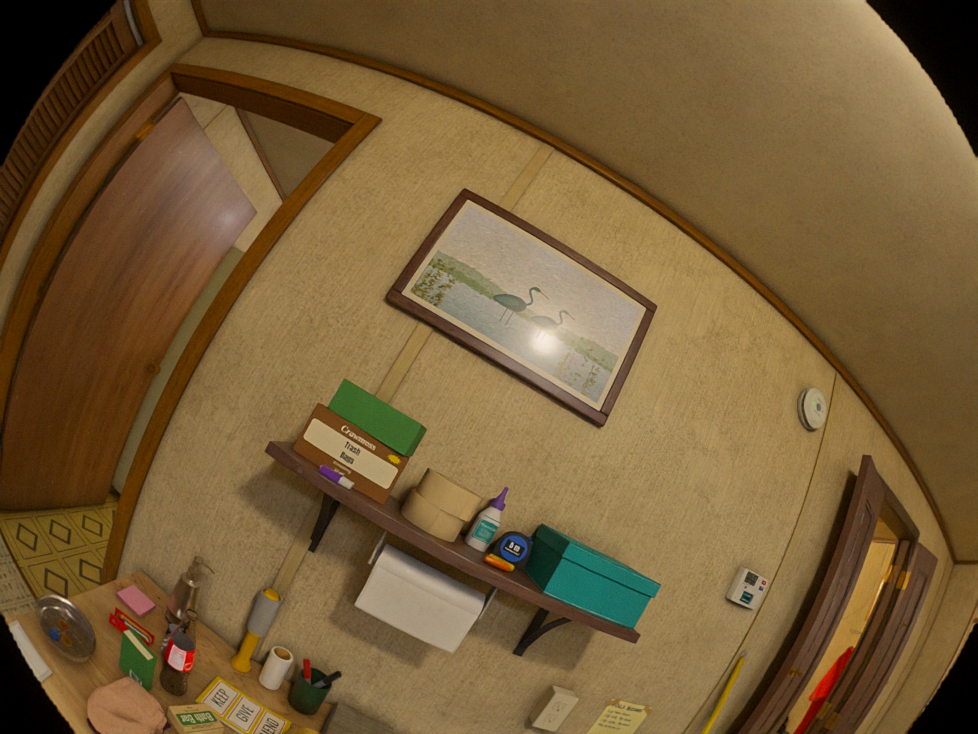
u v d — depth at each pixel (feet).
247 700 1.792
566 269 3.016
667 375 3.092
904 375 2.746
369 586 2.127
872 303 2.490
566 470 2.867
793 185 2.210
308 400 2.663
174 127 3.466
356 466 2.202
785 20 1.098
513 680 2.592
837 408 3.413
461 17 2.297
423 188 2.999
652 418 3.022
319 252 2.808
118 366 4.704
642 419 3.008
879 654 3.015
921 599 3.083
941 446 2.838
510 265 2.952
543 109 2.955
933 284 1.730
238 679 1.956
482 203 2.978
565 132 3.094
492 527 2.497
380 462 2.231
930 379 2.426
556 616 2.711
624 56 2.093
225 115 4.554
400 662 2.498
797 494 3.179
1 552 1.521
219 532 2.426
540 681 2.618
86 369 3.955
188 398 2.513
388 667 2.478
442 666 2.538
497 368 2.891
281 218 2.757
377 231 2.896
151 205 3.931
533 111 3.028
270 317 2.692
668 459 2.999
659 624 2.812
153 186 3.766
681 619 2.844
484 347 2.829
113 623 1.438
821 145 1.744
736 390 3.188
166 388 2.453
